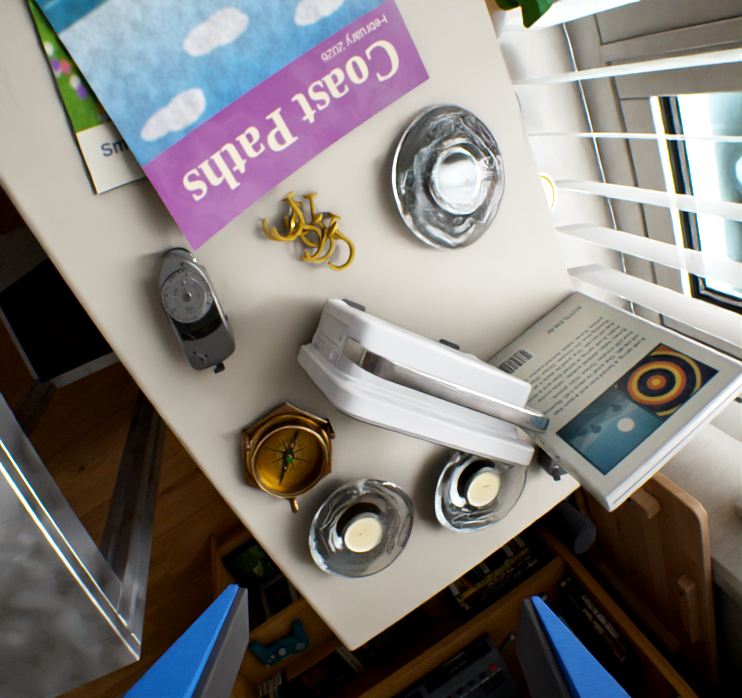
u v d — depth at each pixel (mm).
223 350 363
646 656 728
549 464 510
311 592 490
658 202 577
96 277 341
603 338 409
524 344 459
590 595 873
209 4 306
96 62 294
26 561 346
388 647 1200
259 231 369
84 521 1338
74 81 296
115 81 300
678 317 638
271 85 335
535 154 813
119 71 299
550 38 759
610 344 400
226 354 365
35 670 376
